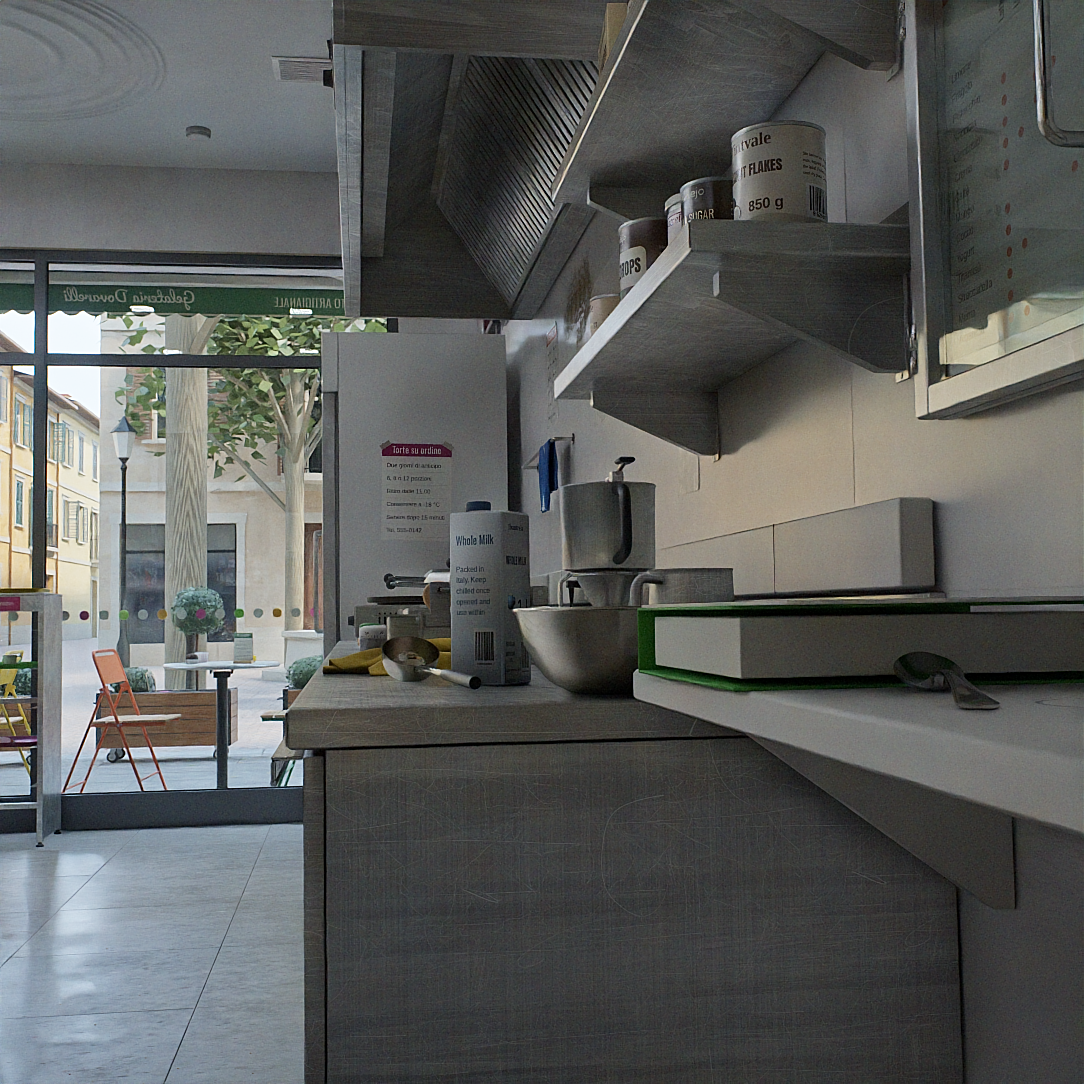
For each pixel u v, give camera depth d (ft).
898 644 2.936
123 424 77.751
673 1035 4.026
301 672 29.332
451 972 3.944
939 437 4.318
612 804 4.044
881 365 4.532
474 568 4.955
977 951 4.077
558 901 4.002
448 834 3.968
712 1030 4.044
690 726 4.094
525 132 10.243
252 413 78.941
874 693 2.714
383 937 3.922
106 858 17.280
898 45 4.594
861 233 4.311
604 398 6.877
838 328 4.518
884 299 4.549
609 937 4.017
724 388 6.841
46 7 14.962
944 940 4.166
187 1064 9.279
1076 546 3.499
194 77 16.974
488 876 3.977
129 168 20.249
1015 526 3.823
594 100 5.881
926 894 4.167
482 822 3.985
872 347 4.531
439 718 3.986
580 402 11.256
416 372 15.185
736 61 5.380
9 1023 10.284
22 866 16.810
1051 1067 3.644
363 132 10.034
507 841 3.992
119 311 24.207
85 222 20.105
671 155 6.482
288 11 15.159
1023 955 3.794
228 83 17.182
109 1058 9.431
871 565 4.534
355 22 7.286
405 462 15.095
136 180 20.253
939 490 4.321
